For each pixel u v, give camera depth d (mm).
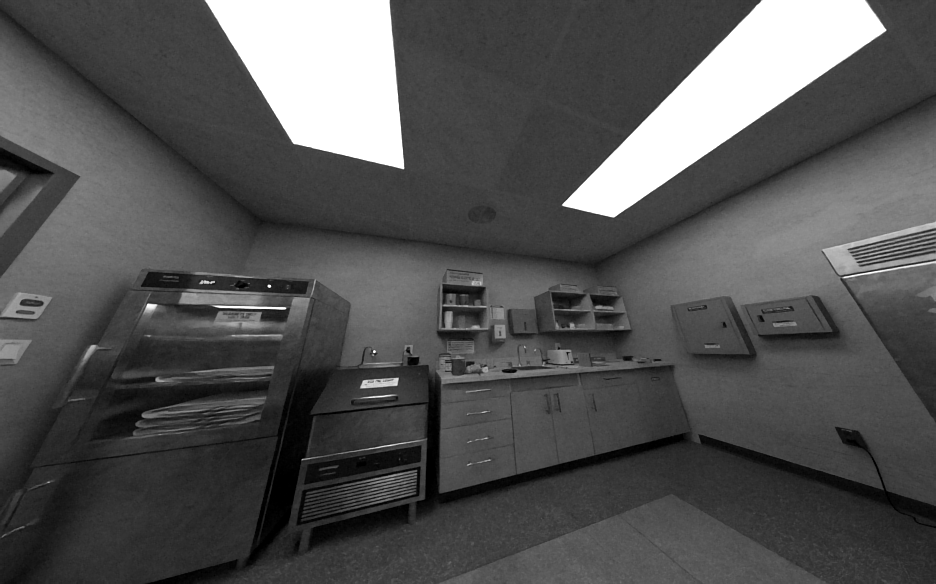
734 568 784
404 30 747
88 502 735
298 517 891
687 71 882
